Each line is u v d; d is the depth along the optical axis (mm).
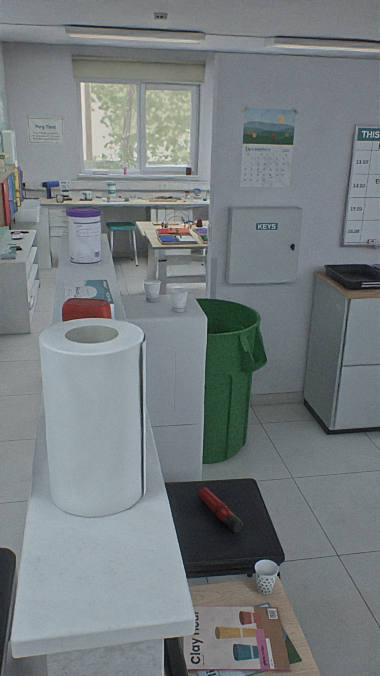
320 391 3674
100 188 7418
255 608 1742
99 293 1459
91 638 580
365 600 2375
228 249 3479
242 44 6321
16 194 5475
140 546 690
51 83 6932
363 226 3614
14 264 4853
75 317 1002
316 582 2459
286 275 3557
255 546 1928
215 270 3555
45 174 7280
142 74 7058
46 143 7155
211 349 2972
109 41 6391
